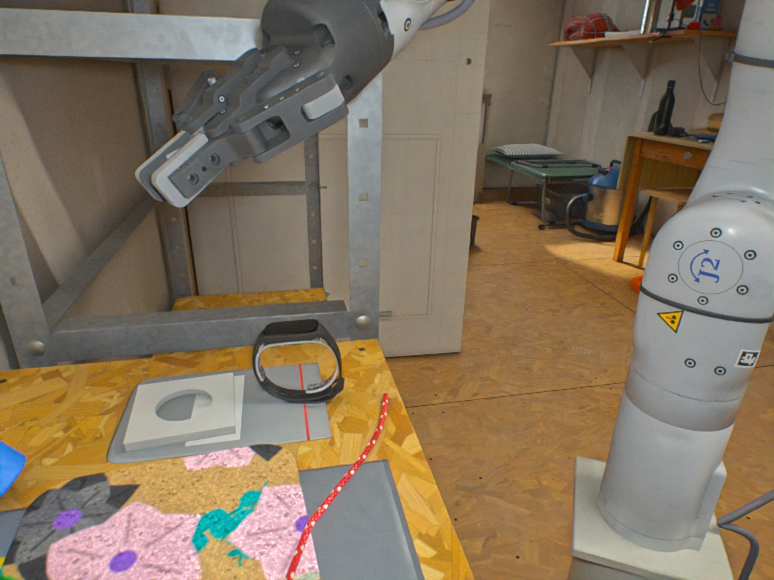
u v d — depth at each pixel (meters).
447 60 1.580
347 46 0.299
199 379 0.466
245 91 0.278
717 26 2.813
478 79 1.618
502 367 1.925
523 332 2.193
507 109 4.719
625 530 0.497
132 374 0.487
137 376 0.484
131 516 0.327
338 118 0.277
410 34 0.345
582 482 0.568
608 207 3.459
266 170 1.610
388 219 1.744
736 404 0.427
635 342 0.449
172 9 1.401
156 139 1.201
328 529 0.326
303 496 0.351
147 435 0.394
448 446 1.509
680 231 0.392
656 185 3.005
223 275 1.717
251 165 1.596
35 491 0.351
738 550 1.195
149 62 1.137
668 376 0.428
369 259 0.575
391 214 1.739
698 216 0.382
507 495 1.337
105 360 0.827
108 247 0.782
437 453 1.480
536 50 4.568
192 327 0.564
